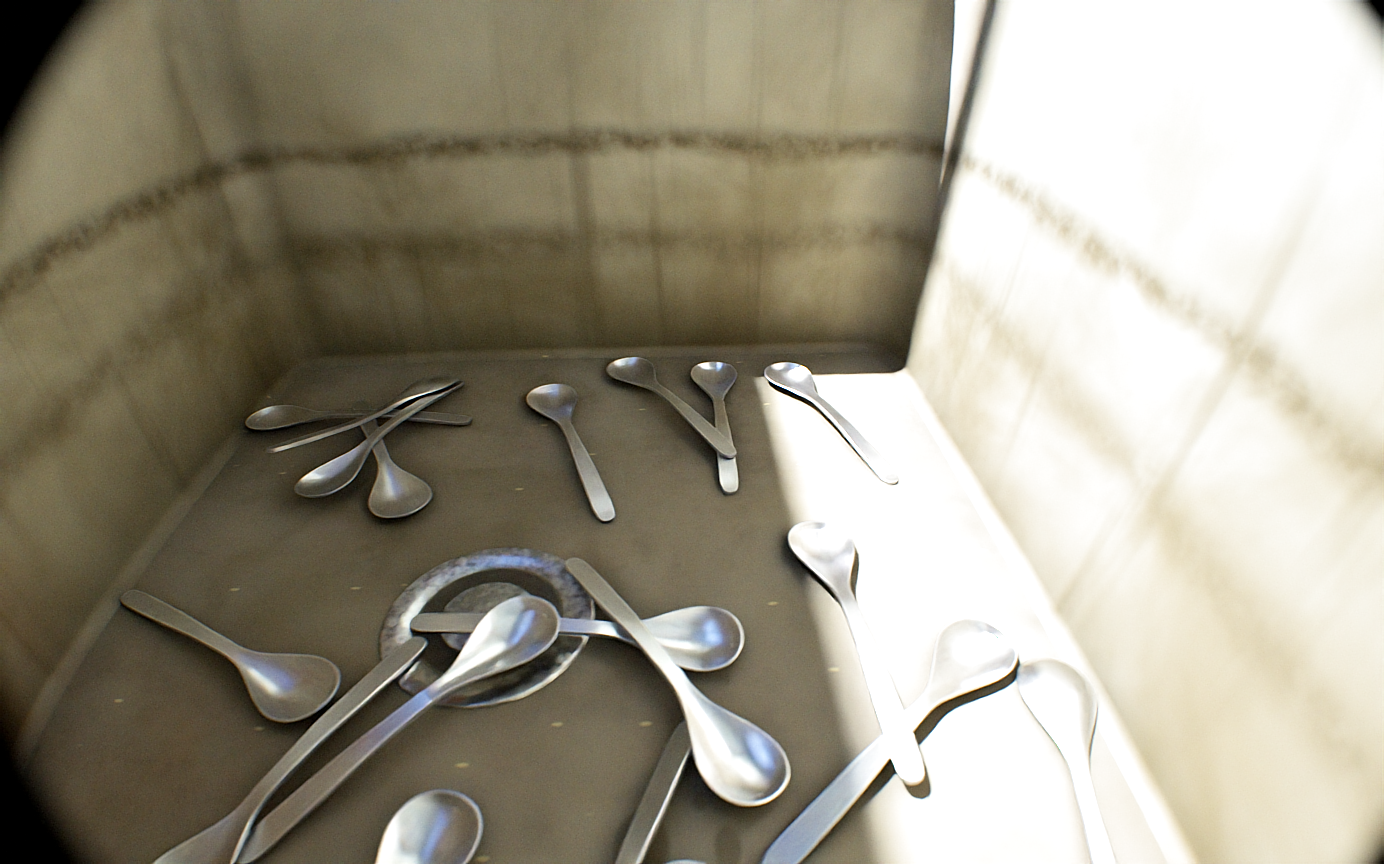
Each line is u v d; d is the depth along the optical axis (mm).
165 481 338
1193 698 213
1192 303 220
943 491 372
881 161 439
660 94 406
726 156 430
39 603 247
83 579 275
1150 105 235
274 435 405
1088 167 275
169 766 225
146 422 327
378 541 331
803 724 254
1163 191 231
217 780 223
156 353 337
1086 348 280
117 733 234
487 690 262
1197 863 201
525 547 330
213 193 388
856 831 220
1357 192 155
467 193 429
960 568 324
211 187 386
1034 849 213
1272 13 175
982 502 362
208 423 377
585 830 219
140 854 196
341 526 339
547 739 247
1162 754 225
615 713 257
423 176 420
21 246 246
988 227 364
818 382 469
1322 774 161
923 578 318
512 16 374
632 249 459
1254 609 191
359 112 394
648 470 383
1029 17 313
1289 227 179
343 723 240
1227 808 193
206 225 382
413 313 470
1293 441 180
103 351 299
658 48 391
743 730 248
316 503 353
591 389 456
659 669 261
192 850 196
